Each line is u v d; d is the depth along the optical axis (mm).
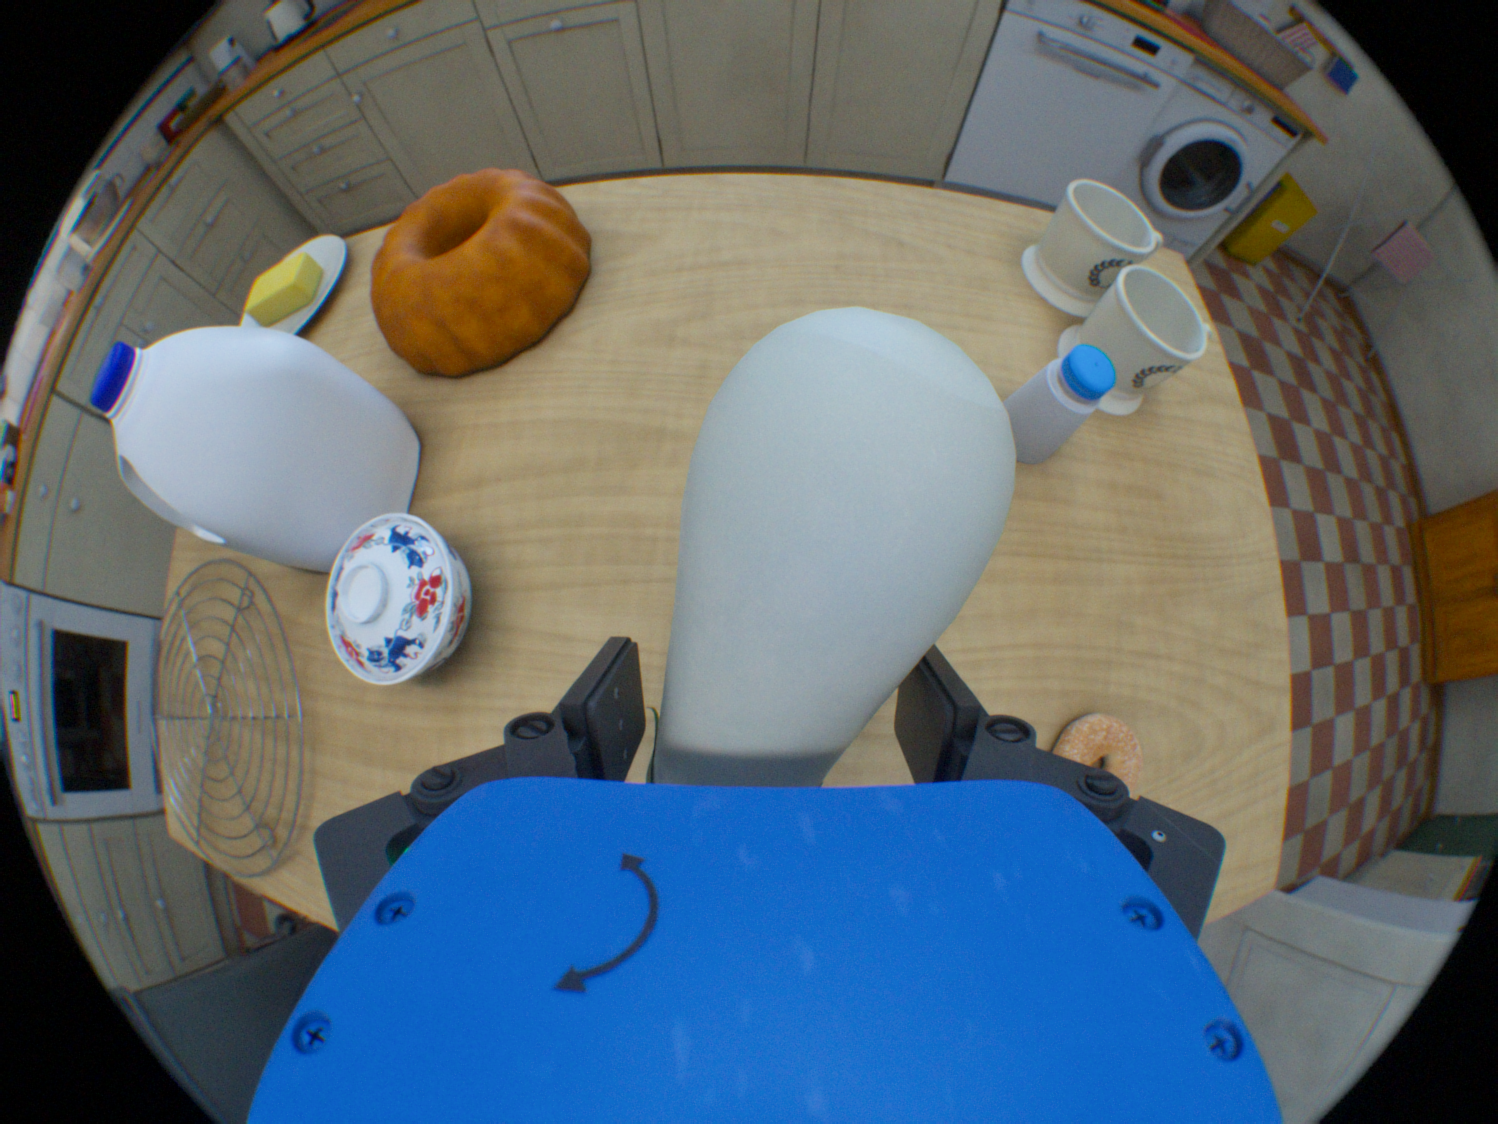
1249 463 384
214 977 339
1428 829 761
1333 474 1249
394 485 331
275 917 860
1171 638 344
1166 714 331
